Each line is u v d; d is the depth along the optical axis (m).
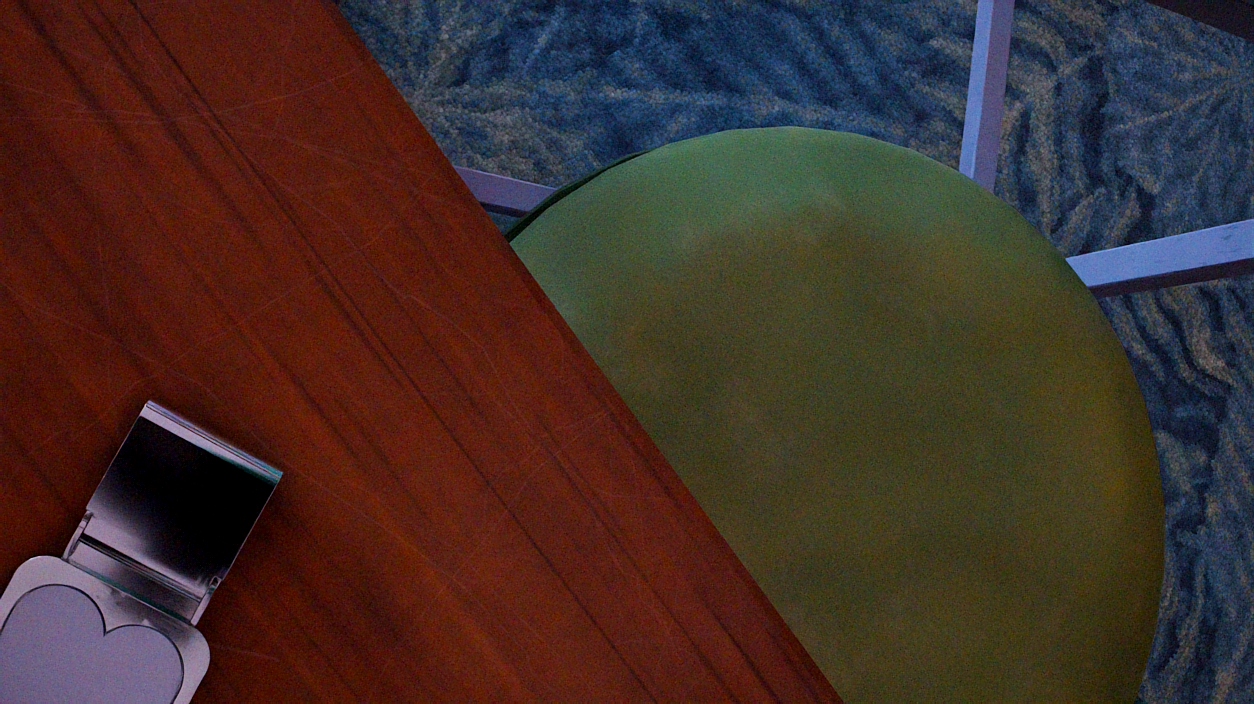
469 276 0.190
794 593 0.458
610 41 1.155
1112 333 0.532
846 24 1.231
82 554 0.170
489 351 0.190
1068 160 1.303
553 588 0.191
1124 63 1.334
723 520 0.452
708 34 1.185
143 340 0.175
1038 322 0.500
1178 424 1.328
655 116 1.165
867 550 0.467
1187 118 1.356
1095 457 0.505
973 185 0.515
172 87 0.178
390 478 0.185
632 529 0.196
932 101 1.256
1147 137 1.337
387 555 0.184
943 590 0.477
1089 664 0.499
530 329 0.192
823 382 0.468
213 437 0.172
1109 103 1.324
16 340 0.170
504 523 0.190
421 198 0.188
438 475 0.187
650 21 1.168
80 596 0.167
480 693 0.187
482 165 1.113
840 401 0.469
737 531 0.453
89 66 0.175
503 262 0.192
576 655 0.192
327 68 0.185
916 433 0.478
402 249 0.187
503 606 0.189
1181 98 1.355
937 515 0.478
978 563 0.483
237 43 0.181
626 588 0.195
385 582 0.184
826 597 0.462
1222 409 1.348
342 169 0.185
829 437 0.466
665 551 0.197
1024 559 0.490
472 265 0.190
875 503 0.470
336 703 0.181
